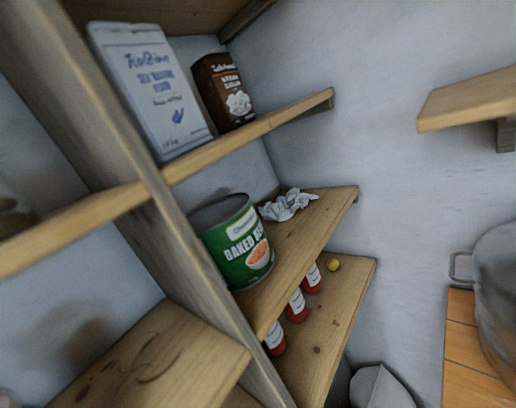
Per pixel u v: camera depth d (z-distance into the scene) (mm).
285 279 429
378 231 711
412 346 885
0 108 361
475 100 299
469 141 472
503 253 375
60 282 402
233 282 440
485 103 278
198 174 610
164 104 353
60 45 193
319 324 624
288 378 533
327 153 679
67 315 407
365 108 556
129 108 327
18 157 372
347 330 580
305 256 467
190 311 450
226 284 446
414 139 527
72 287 413
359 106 561
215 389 296
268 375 362
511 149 423
